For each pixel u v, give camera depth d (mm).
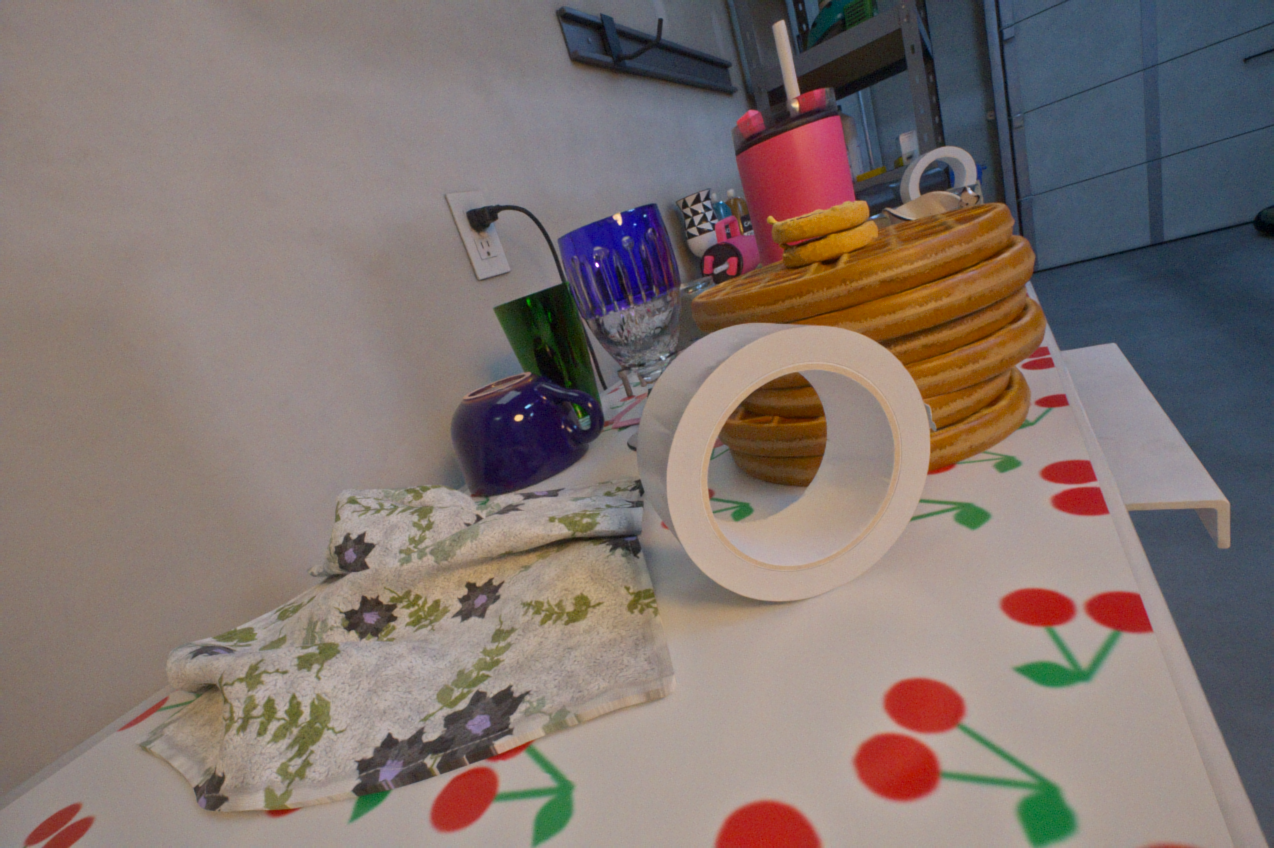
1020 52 3686
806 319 281
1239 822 122
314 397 581
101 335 448
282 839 202
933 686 172
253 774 222
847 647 198
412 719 232
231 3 554
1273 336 2099
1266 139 3342
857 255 300
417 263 703
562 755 195
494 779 195
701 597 255
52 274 428
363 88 666
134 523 452
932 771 149
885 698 174
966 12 3777
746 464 352
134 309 466
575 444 503
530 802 182
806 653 202
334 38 641
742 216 1377
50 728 402
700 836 153
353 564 353
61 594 414
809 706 180
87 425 435
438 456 699
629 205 1143
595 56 1057
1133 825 123
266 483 535
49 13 442
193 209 509
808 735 171
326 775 216
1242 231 3422
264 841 204
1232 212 3529
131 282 467
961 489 267
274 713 237
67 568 418
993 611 192
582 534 302
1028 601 191
